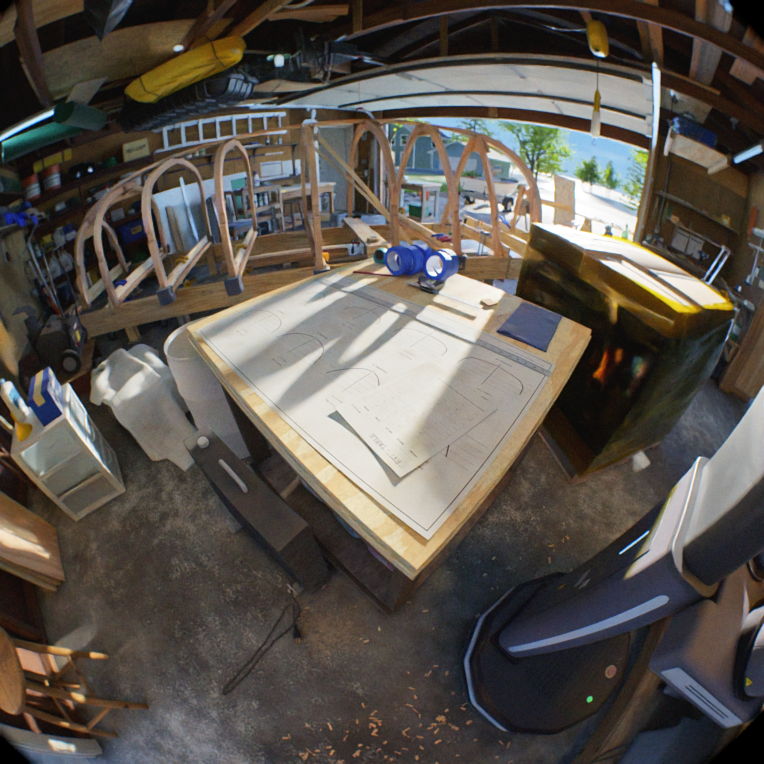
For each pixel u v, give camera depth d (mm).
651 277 959
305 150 5197
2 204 1336
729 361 1765
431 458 562
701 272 2217
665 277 955
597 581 398
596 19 589
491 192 2717
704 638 114
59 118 986
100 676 524
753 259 1394
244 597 989
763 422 166
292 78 2576
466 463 550
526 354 815
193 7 1244
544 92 2129
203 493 1360
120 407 1314
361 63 3614
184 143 3595
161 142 3349
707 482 263
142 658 676
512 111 3379
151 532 1154
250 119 4088
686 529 242
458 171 3186
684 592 191
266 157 4766
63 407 990
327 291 1127
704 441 1433
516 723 439
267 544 784
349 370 765
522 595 784
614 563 392
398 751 516
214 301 2486
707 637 112
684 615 172
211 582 1019
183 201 3700
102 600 821
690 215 2279
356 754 507
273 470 1345
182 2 1041
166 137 3326
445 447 581
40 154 1972
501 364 782
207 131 3765
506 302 1073
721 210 1851
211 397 1243
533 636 502
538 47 2444
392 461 556
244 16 1734
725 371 1811
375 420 637
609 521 1166
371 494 505
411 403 674
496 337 882
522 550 1133
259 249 3652
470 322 950
